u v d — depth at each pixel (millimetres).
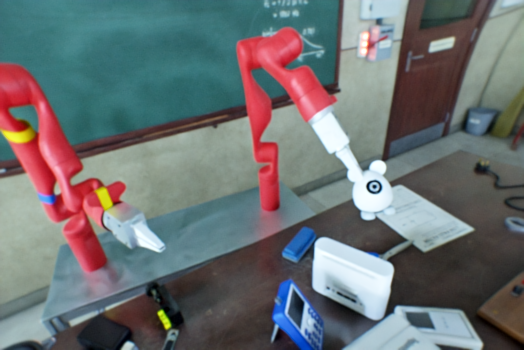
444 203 1025
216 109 1927
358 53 2343
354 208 1037
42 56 1381
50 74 1419
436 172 1201
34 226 1694
